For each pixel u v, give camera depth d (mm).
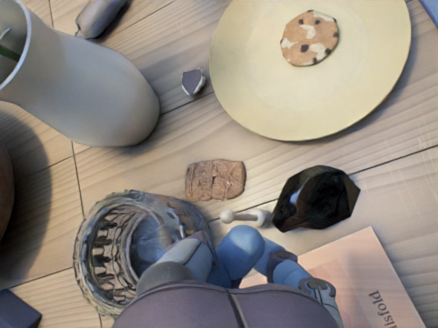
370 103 334
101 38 509
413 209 323
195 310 86
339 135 360
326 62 372
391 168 336
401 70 326
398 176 333
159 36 470
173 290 93
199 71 415
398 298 304
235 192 385
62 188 489
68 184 486
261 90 394
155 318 85
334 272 327
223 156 405
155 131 446
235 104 391
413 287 313
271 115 379
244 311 89
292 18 395
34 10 577
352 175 348
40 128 525
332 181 327
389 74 334
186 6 461
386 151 340
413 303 311
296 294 96
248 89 398
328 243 346
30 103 315
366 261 318
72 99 328
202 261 129
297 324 86
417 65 343
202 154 415
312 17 378
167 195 424
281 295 94
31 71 285
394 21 341
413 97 339
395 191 331
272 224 335
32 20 282
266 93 391
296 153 373
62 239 473
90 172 475
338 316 145
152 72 464
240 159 396
